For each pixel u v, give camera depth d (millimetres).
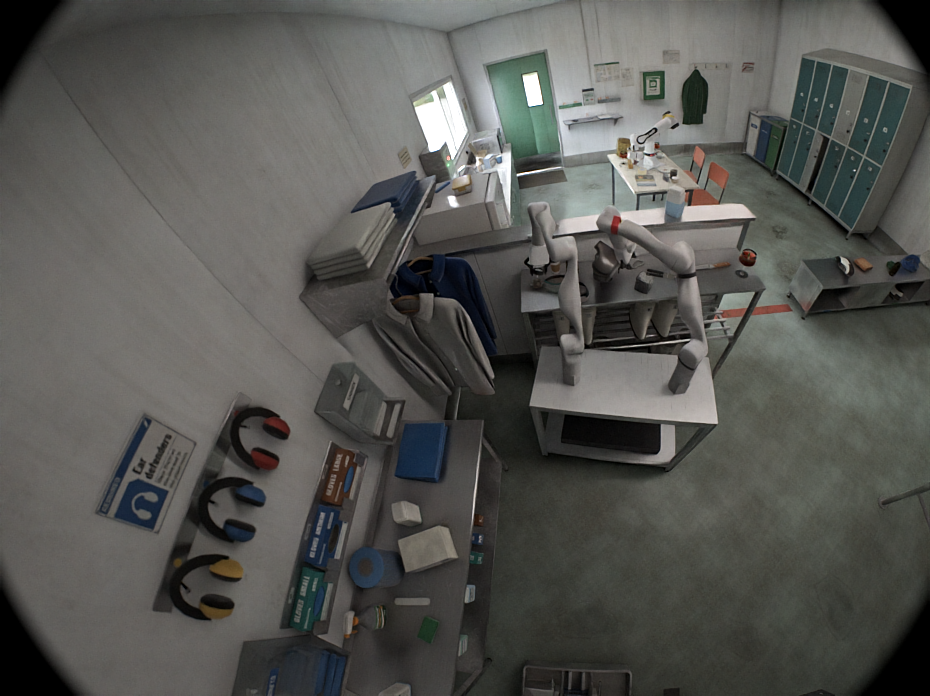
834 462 1238
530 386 2505
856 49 1255
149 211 510
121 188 433
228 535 579
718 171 2489
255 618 615
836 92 1636
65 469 300
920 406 1027
